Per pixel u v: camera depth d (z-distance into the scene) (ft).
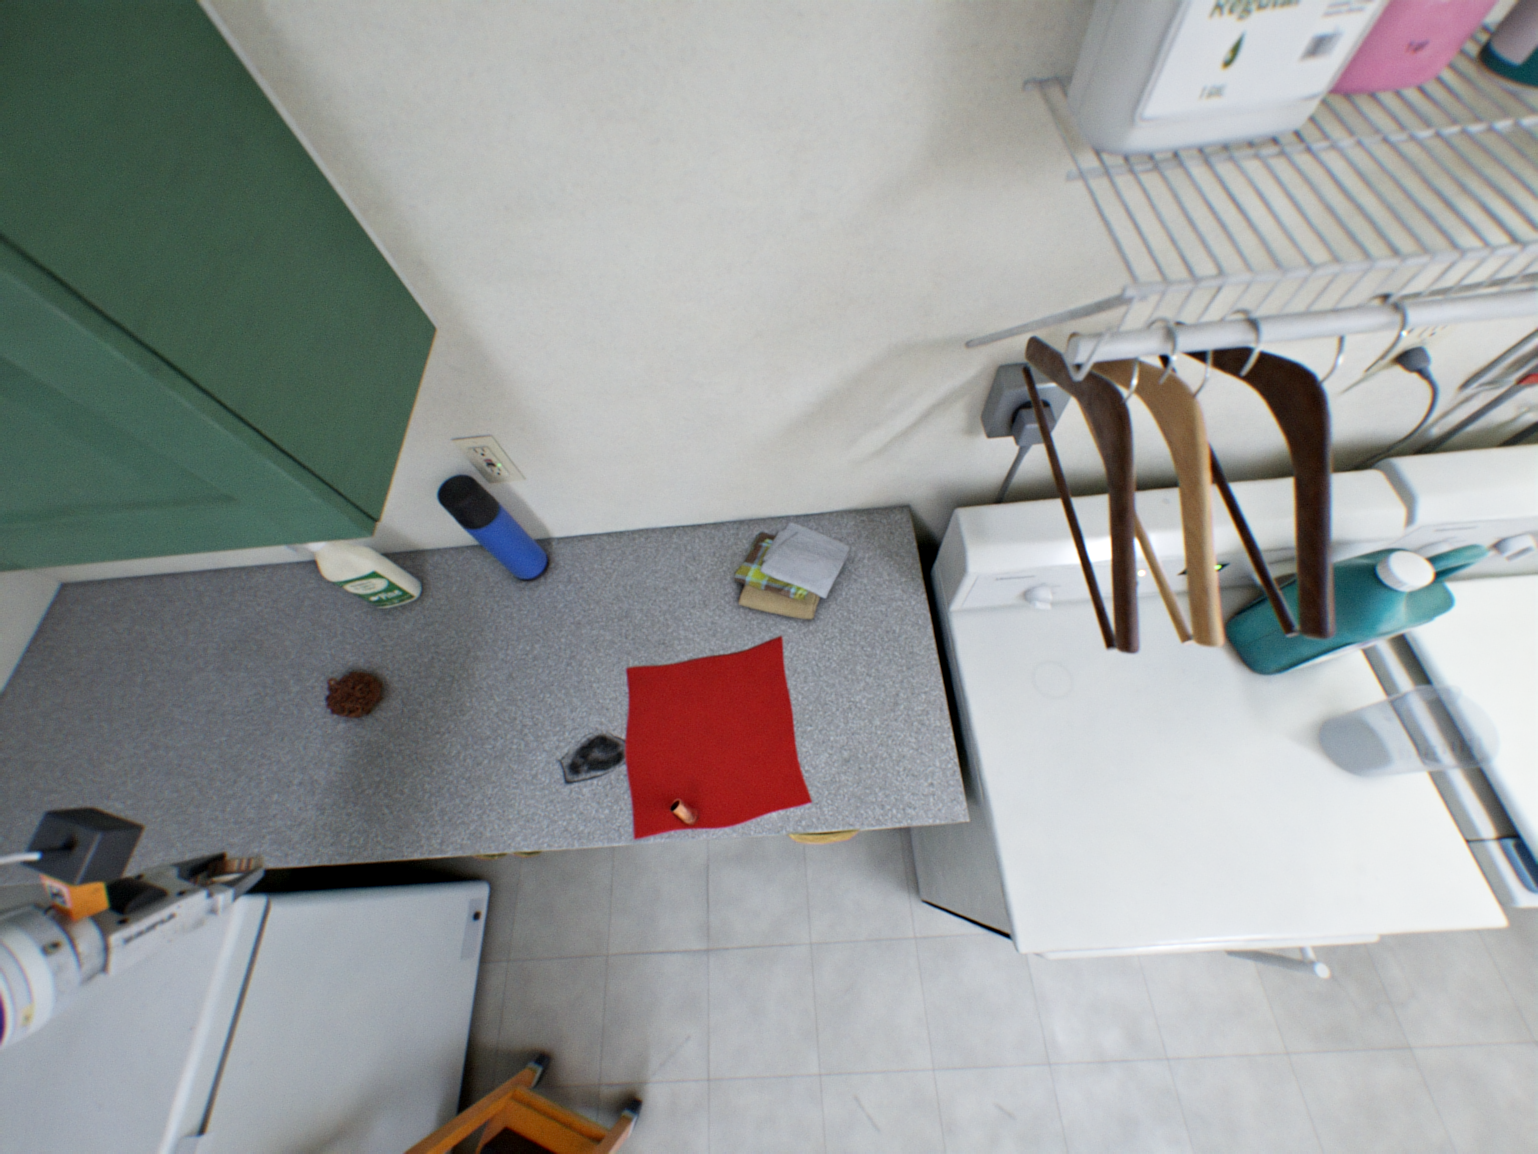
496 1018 5.236
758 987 5.178
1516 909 4.981
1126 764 2.948
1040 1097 4.694
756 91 1.711
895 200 2.019
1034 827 2.855
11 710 3.630
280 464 1.566
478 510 3.054
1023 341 2.614
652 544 3.786
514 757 3.238
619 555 3.769
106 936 1.606
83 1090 2.876
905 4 1.555
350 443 1.816
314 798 3.228
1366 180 1.381
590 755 3.205
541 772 3.188
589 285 2.243
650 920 5.482
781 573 3.467
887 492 3.636
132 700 3.591
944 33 1.615
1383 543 2.901
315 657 3.620
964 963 5.132
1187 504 1.778
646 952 5.369
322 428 1.712
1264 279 1.279
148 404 1.329
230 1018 3.091
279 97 1.659
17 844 3.250
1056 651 3.236
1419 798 2.775
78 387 1.275
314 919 3.657
